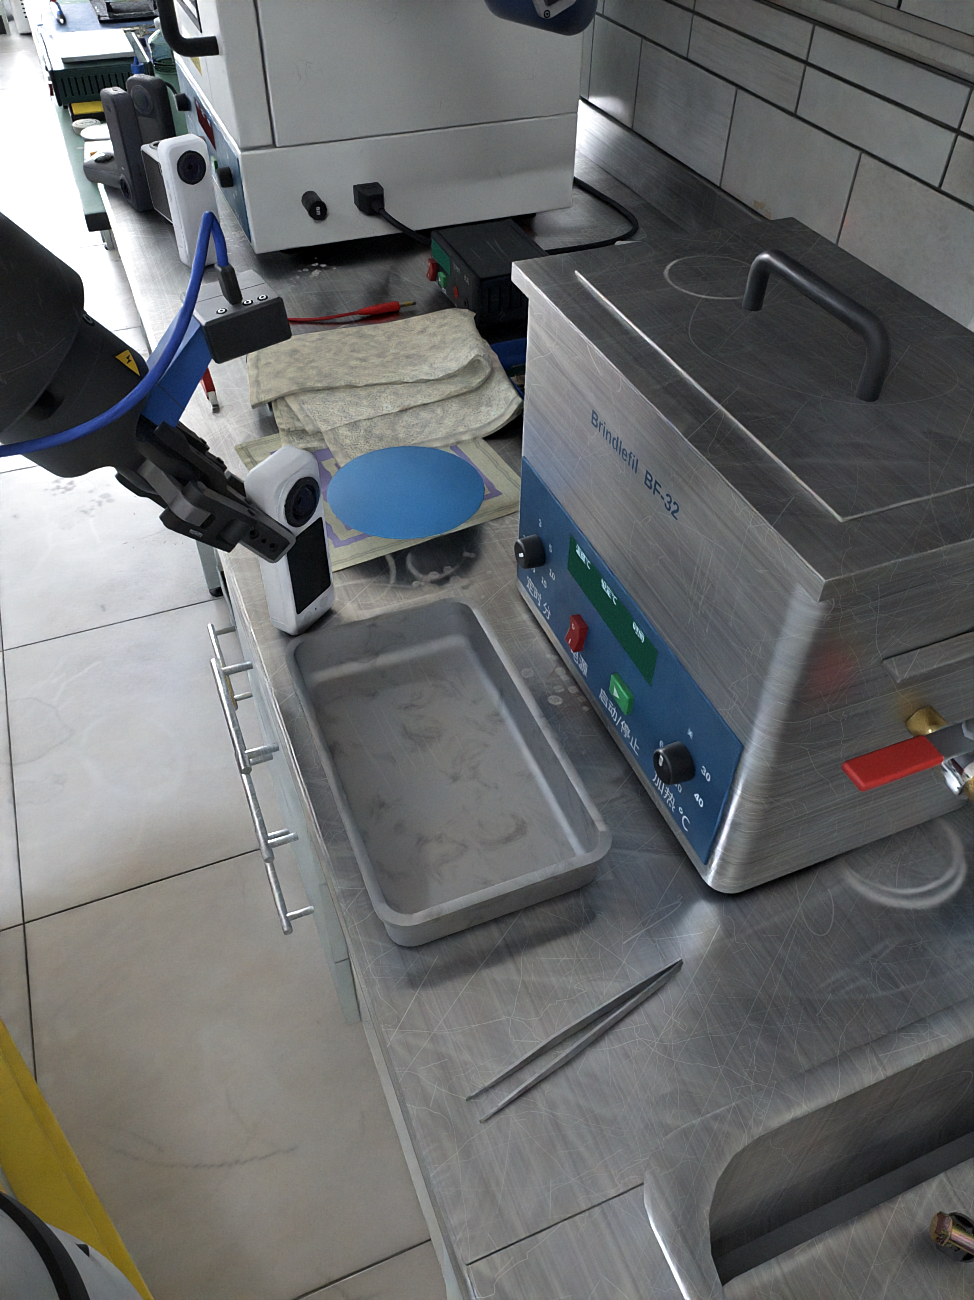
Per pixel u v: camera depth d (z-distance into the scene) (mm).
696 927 498
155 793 1595
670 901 509
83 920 1432
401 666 624
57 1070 1278
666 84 1098
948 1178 588
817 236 551
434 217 1079
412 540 716
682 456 408
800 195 942
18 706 1725
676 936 495
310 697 603
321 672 614
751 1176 472
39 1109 1050
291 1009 1340
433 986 474
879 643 390
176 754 1653
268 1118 1239
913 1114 523
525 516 611
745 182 1014
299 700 561
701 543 420
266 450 797
